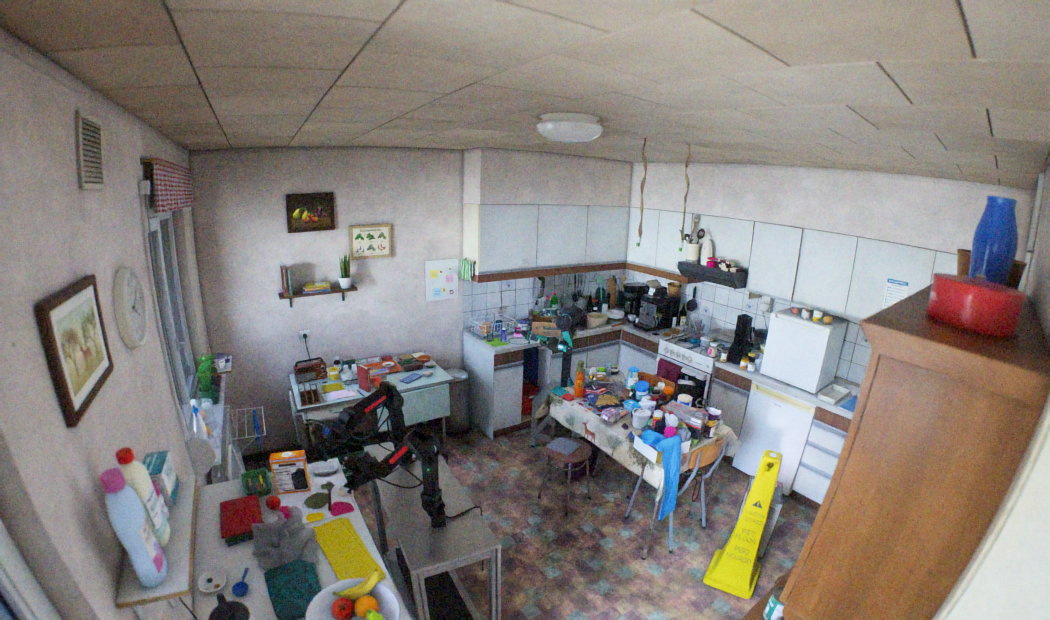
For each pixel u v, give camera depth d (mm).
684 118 1667
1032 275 1132
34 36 464
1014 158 1105
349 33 785
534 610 2171
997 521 435
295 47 834
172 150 1983
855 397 2770
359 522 1628
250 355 3115
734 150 2533
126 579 683
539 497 3133
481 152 3419
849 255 2687
